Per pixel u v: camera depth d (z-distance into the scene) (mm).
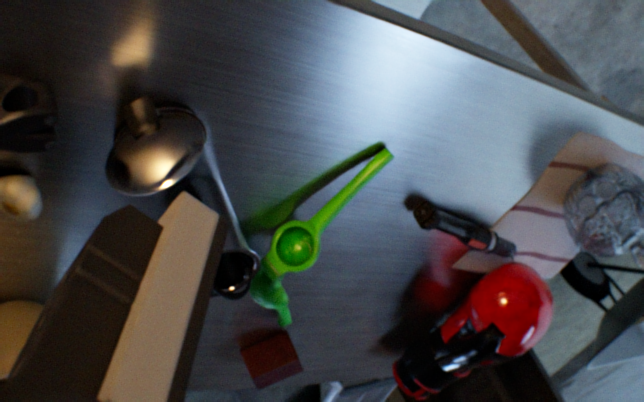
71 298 67
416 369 1224
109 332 68
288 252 865
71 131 619
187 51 607
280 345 1046
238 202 790
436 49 730
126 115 607
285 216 844
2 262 706
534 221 1119
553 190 1067
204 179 733
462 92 801
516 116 880
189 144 576
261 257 889
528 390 3143
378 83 735
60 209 685
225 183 757
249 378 1136
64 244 726
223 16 594
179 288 73
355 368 1276
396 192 900
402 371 1247
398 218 948
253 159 747
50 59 554
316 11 631
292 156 768
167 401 61
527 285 1109
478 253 1120
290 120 725
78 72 575
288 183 800
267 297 858
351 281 1026
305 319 1058
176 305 71
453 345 1153
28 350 68
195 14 581
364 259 993
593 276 3306
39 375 58
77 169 656
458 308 1210
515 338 1108
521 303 1095
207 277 77
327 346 1159
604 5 2176
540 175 1017
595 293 3233
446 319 1273
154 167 566
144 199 725
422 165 878
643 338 3724
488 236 1029
